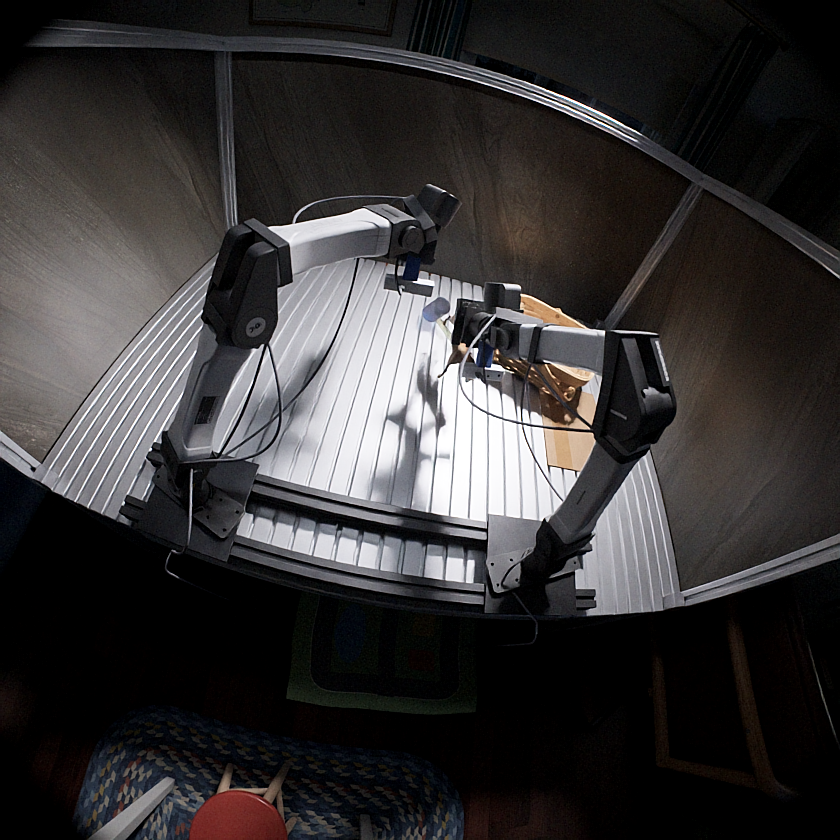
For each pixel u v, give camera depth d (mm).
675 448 823
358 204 1028
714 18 695
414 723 931
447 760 857
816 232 867
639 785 817
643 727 979
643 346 363
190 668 861
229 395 732
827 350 403
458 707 985
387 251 452
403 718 937
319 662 1000
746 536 526
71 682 674
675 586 663
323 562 534
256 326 359
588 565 666
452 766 845
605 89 1048
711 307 737
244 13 874
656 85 970
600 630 1157
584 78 1031
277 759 752
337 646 1054
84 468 525
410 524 610
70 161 381
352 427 755
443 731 926
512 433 844
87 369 605
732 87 806
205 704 802
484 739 923
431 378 895
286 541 576
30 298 403
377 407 803
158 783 562
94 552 971
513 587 557
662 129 1117
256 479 591
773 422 517
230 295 329
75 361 560
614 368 343
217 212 973
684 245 850
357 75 684
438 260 1180
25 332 410
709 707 558
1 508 778
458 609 567
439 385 886
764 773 340
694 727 576
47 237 399
